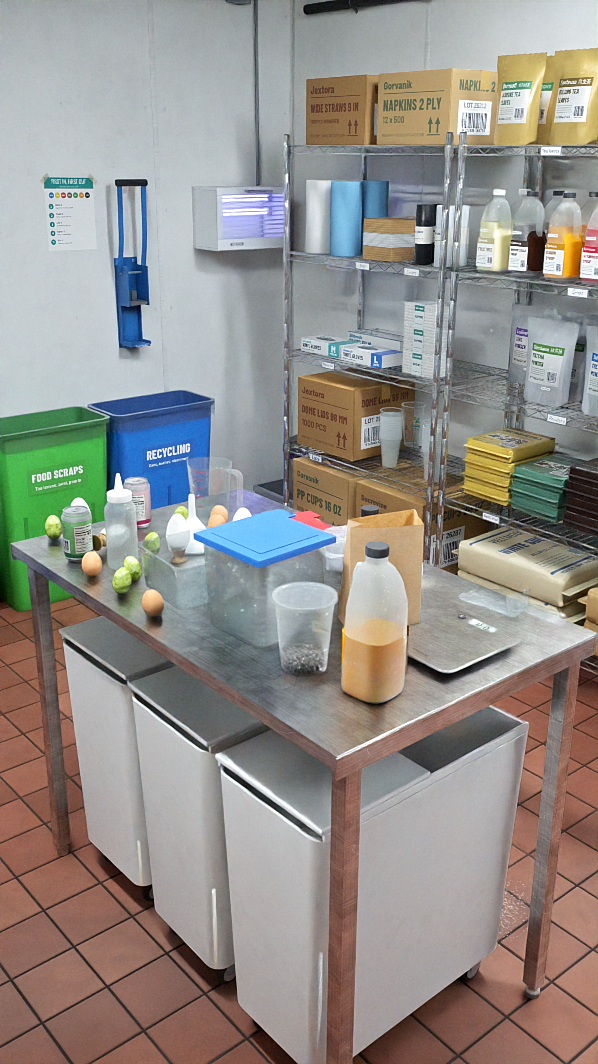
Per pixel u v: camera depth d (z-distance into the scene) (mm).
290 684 1783
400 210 4266
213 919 2177
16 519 4002
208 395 4776
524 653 1903
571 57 3094
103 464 4183
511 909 2546
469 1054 2138
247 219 4640
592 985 2318
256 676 1810
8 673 3668
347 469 4338
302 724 1659
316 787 1851
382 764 1923
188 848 2168
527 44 3627
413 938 2038
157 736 2151
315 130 3969
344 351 4112
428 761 2371
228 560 2272
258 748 1971
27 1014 2226
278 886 1886
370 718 1678
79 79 3966
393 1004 2064
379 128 3704
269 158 4634
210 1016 2223
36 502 4036
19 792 2990
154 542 2315
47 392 4239
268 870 1899
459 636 1927
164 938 2441
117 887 2608
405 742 1676
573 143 3115
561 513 3519
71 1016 2222
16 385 4142
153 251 4380
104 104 4059
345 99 3799
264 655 1886
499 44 3716
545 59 3174
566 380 3352
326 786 1855
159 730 2136
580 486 3405
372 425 4222
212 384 4774
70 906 2542
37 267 4063
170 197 4362
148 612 2020
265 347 4917
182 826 2164
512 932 2474
